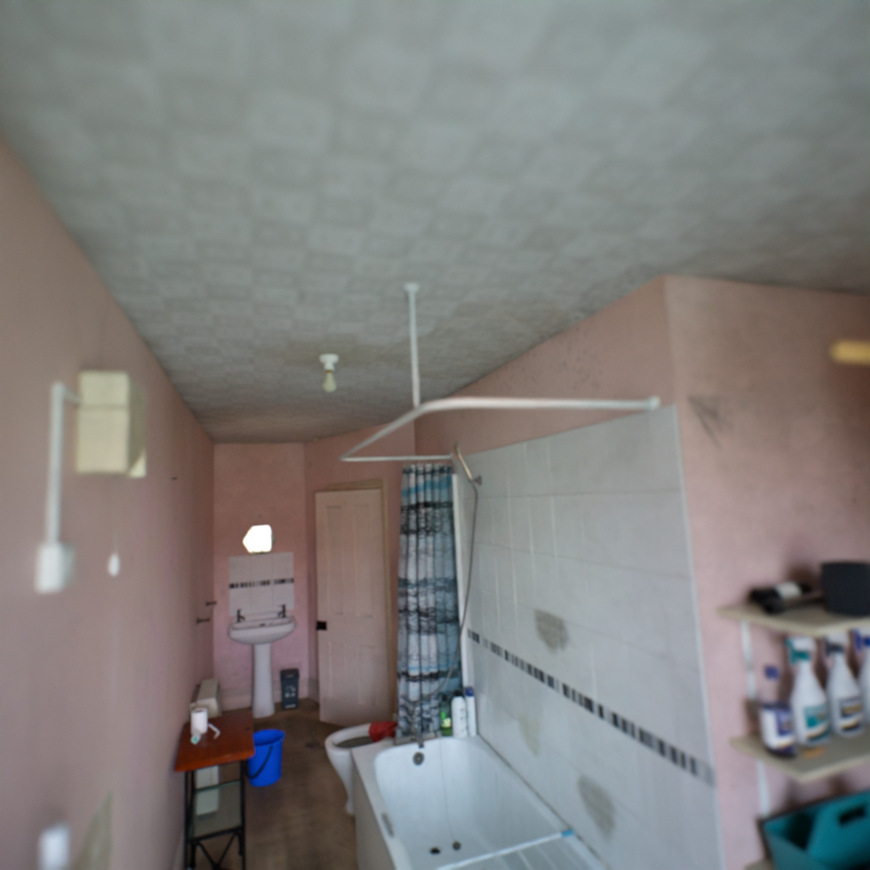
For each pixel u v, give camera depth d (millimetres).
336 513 4766
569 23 741
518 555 2526
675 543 1577
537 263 1510
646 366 1702
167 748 2466
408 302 1759
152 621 2141
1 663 880
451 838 2736
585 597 2013
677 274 1639
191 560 3424
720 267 1602
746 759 1494
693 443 1581
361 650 4503
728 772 1469
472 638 3079
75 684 1234
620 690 1823
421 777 2886
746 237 1414
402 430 4325
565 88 860
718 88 877
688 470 1562
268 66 788
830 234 1421
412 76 820
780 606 1390
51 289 1110
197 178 1046
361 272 1511
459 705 2982
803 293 1820
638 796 1740
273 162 1009
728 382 1657
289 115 889
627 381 1789
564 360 2153
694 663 1512
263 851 2945
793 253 1529
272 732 3888
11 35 717
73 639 1224
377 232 1291
